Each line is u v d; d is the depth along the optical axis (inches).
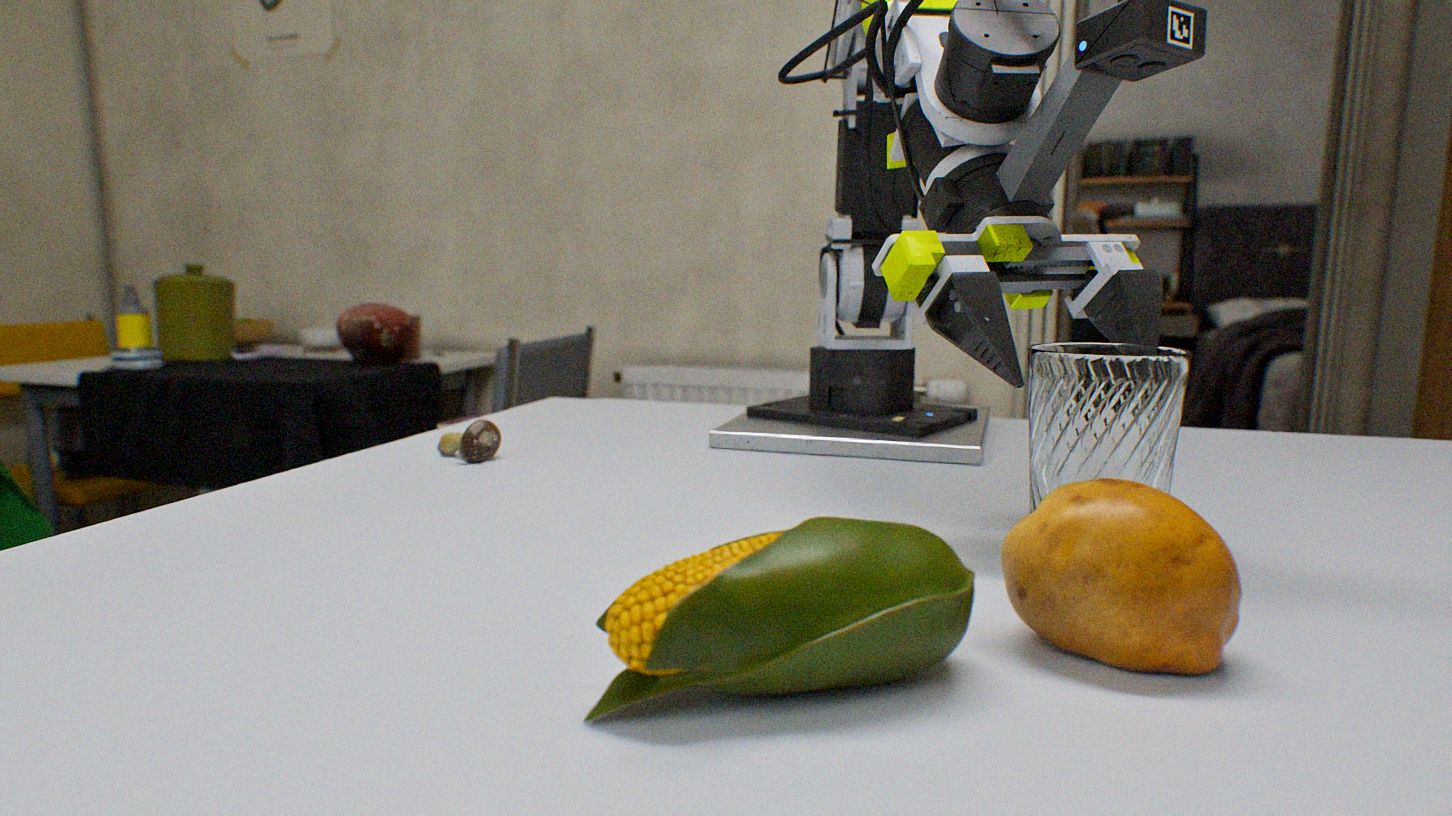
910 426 30.18
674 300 81.93
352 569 18.76
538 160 83.86
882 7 21.68
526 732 12.23
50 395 73.29
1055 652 14.83
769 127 77.04
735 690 12.39
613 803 10.62
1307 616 16.40
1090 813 10.46
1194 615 13.38
